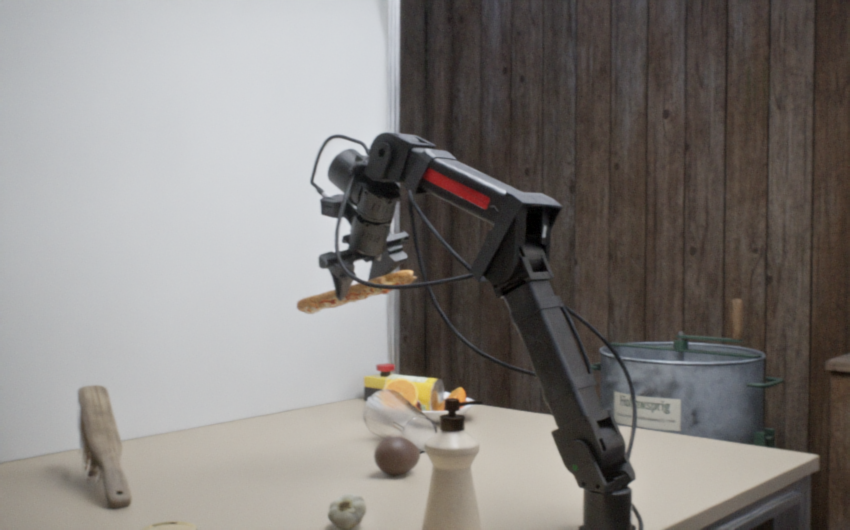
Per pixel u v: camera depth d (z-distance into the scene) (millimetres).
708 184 2924
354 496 1321
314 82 2162
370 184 1504
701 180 2938
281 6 2088
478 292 3456
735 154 2871
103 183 1791
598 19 3137
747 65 2843
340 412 2112
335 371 2230
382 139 1469
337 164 1527
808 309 2753
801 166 2755
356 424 1988
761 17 2814
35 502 1431
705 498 1462
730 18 2870
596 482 1254
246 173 2030
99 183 1785
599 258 3156
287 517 1362
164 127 1883
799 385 2773
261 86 2053
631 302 3090
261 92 2054
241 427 1956
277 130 2088
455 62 3493
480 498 1459
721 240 2904
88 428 1524
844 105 2680
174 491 1492
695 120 2944
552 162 3256
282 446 1792
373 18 2292
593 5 3147
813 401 2751
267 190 2072
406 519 1355
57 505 1417
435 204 3499
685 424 2283
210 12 1954
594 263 3168
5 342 1663
